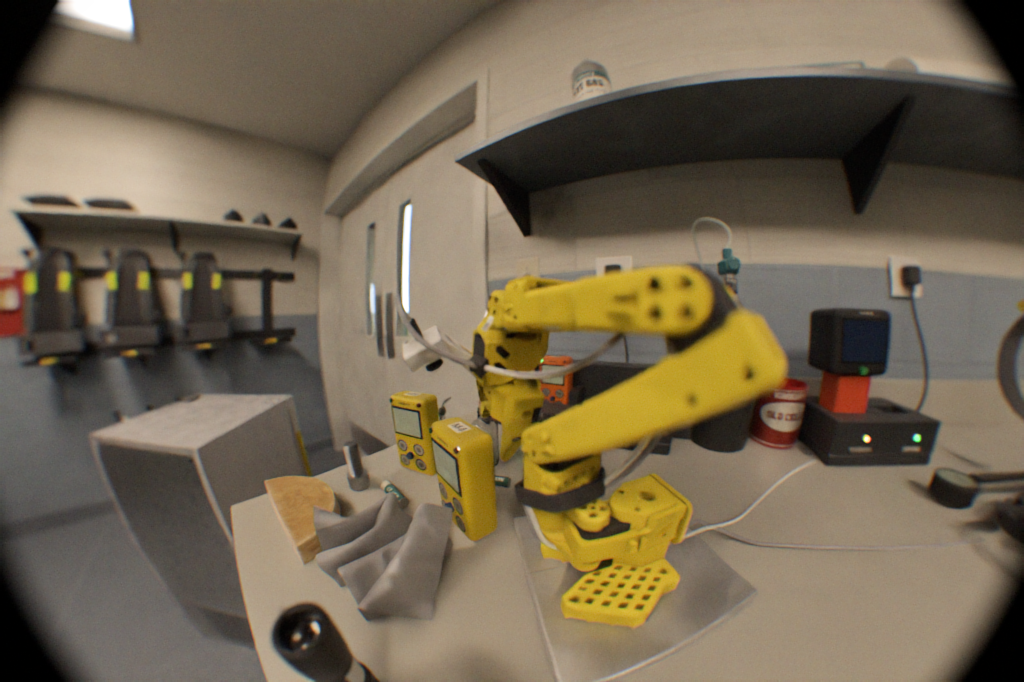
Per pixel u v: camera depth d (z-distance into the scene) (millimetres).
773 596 80
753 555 122
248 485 389
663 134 334
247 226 1015
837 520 106
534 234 636
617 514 134
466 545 192
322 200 1642
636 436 83
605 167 477
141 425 250
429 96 849
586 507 139
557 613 110
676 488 247
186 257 749
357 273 1546
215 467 302
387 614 100
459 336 1023
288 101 882
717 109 238
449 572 159
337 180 1468
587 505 139
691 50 323
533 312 142
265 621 71
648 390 82
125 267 450
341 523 155
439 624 110
